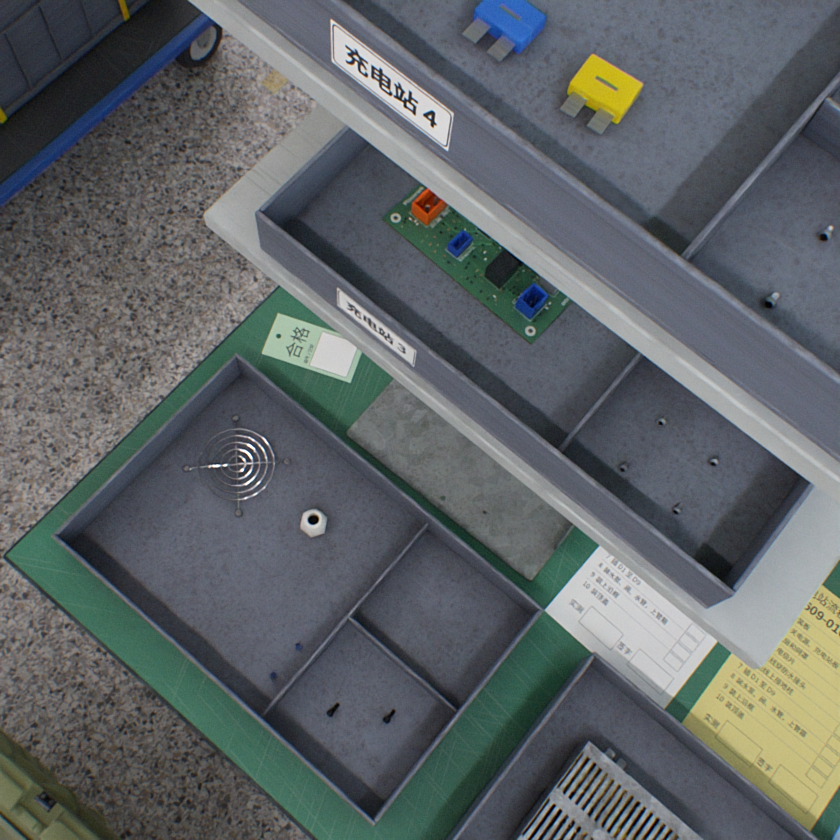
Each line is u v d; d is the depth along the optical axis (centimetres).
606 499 66.8
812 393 42.8
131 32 196.2
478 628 103.6
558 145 49.0
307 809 97.6
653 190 48.6
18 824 144.4
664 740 101.5
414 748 99.6
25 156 186.5
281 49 50.1
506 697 102.1
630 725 101.7
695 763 101.1
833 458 45.5
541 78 50.1
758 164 49.5
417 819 98.0
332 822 97.4
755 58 51.4
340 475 107.5
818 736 103.1
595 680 102.8
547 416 72.6
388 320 69.1
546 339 74.5
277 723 99.4
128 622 101.7
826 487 46.2
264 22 50.4
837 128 48.4
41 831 105.9
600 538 70.9
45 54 186.0
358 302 70.2
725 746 102.1
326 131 79.0
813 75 51.3
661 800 99.8
